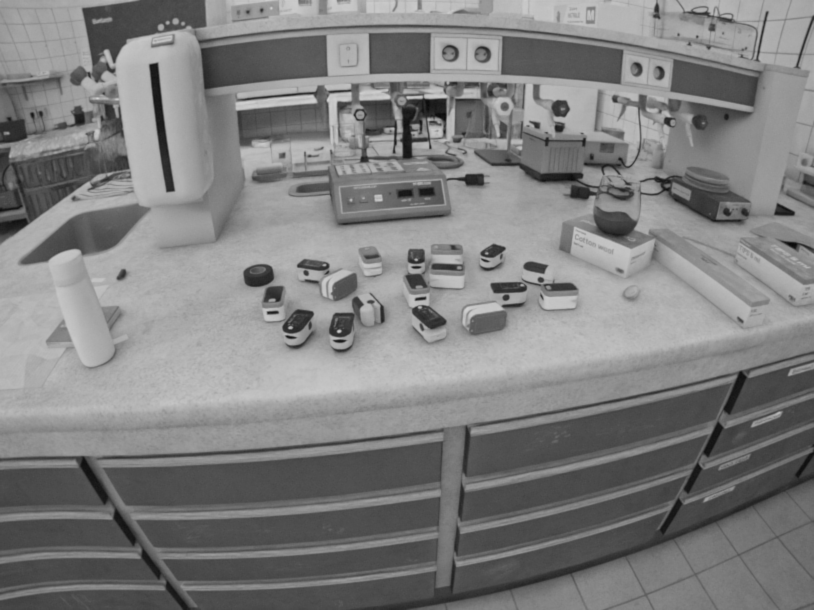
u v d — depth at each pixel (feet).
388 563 2.755
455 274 2.570
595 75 3.301
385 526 2.536
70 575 2.389
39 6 10.896
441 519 2.721
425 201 3.533
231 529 2.340
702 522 4.193
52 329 2.217
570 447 2.489
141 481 2.056
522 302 2.440
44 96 12.087
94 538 2.233
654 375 2.246
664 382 2.319
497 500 2.603
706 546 4.055
